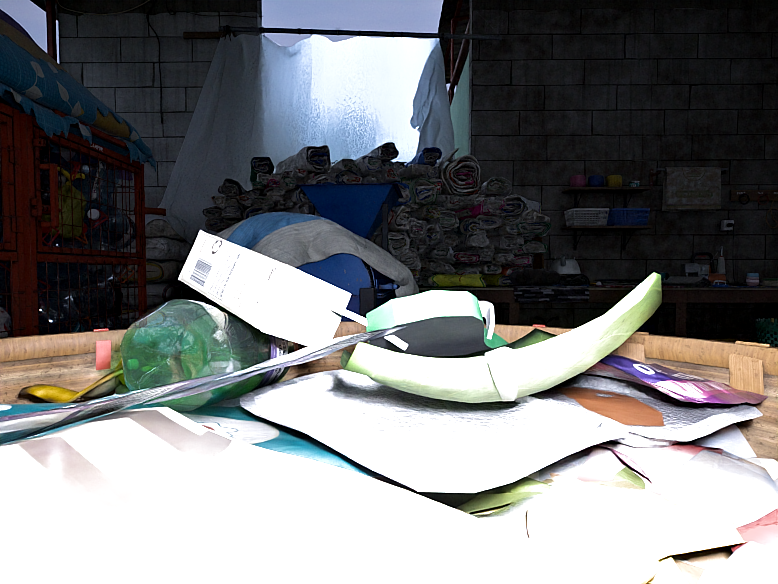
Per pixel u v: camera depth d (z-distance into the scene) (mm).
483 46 4244
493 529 127
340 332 547
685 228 4285
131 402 148
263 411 256
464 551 106
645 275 4310
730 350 378
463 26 6763
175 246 3774
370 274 2139
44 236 2450
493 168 4286
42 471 97
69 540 84
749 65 4219
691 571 169
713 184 4108
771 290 3580
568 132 4263
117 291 3250
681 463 233
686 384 292
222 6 4262
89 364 463
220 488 110
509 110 4267
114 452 112
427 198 3611
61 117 2487
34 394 366
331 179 3563
